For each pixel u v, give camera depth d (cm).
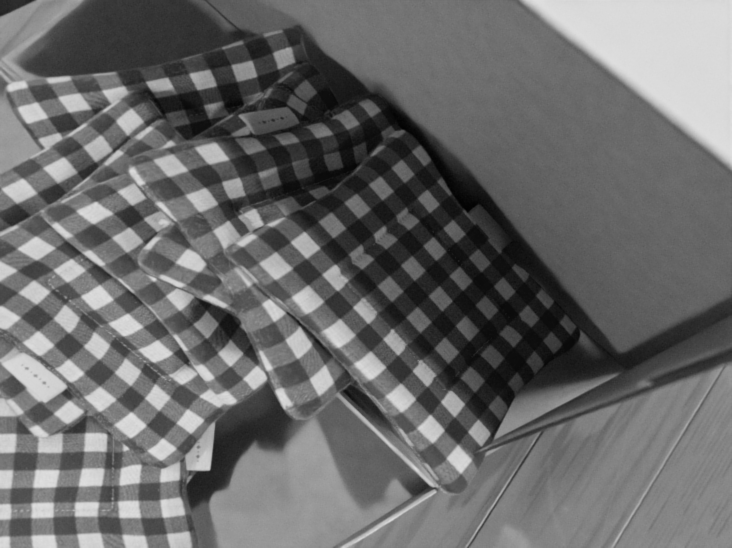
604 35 14.4
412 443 40.1
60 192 45.1
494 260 46.6
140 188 37.7
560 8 14.5
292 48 47.7
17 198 44.2
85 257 44.6
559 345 47.6
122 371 45.2
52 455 46.4
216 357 44.5
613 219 39.5
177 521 46.9
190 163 38.5
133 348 45.6
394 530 50.9
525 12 33.5
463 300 44.2
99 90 46.4
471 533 50.7
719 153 13.8
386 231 42.8
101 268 44.4
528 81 36.6
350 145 45.0
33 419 45.1
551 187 41.5
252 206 40.8
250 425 52.4
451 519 50.9
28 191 44.3
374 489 51.3
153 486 47.0
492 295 45.8
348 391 52.7
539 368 46.2
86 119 46.9
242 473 51.8
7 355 44.3
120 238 42.4
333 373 39.8
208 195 38.6
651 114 32.4
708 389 51.9
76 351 44.1
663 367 22.4
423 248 43.7
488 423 42.6
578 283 46.7
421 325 42.0
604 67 14.3
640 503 50.7
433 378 41.7
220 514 51.3
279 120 43.3
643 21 14.5
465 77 40.0
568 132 37.2
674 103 14.0
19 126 57.2
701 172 32.7
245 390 45.2
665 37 14.4
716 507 50.4
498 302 45.9
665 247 38.1
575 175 39.2
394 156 44.5
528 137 39.8
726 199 32.8
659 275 40.1
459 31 37.6
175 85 47.0
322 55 49.4
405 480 51.3
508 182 44.2
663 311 42.2
